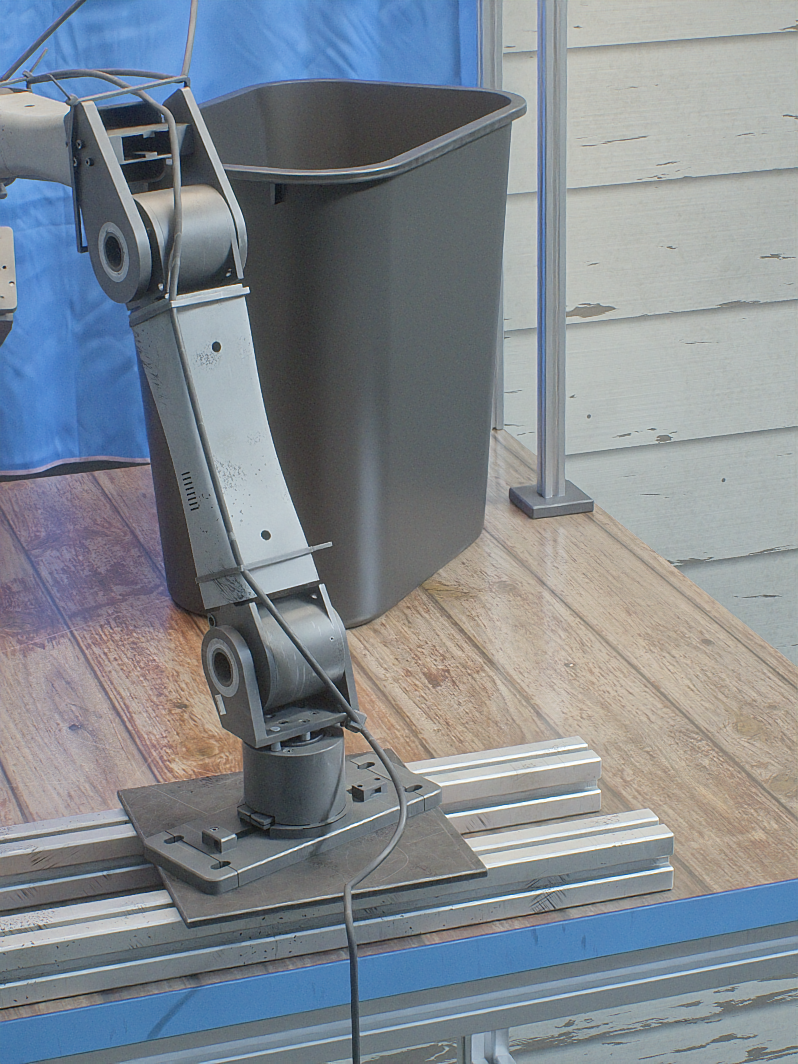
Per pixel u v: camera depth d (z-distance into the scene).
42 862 1.645
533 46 2.542
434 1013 1.638
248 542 1.598
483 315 2.170
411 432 2.076
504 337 2.632
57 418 2.473
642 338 2.682
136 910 1.568
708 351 2.712
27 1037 1.531
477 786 1.729
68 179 1.649
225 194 1.616
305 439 2.003
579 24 2.550
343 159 2.278
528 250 2.609
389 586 2.093
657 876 1.653
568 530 2.291
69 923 1.557
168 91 2.381
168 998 1.553
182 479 1.615
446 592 2.156
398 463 2.064
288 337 1.972
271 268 1.956
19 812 1.782
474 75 2.479
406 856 1.610
